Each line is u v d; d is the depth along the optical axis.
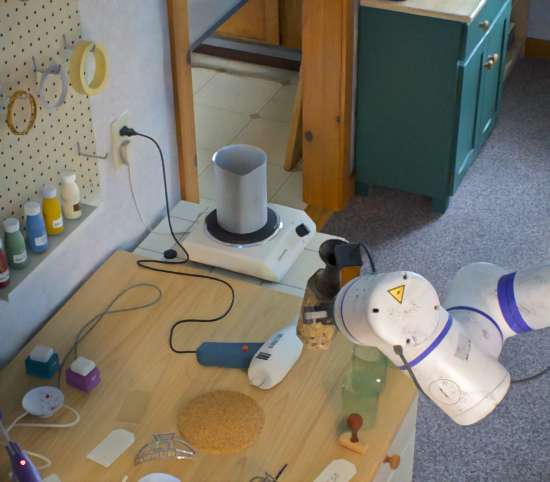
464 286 1.648
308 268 2.529
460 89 3.723
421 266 3.747
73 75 2.116
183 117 2.698
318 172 3.959
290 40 4.734
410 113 3.826
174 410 2.111
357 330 1.562
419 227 3.929
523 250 3.811
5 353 2.247
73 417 2.100
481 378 1.528
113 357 2.234
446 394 1.534
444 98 3.744
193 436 2.045
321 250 1.764
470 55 3.736
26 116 2.086
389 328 1.492
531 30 4.918
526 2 4.809
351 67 3.750
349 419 1.983
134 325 2.313
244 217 2.480
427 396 1.577
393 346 1.501
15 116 2.054
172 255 2.566
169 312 2.346
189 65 2.665
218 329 2.299
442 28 3.612
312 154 3.928
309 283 1.807
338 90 3.747
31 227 2.098
